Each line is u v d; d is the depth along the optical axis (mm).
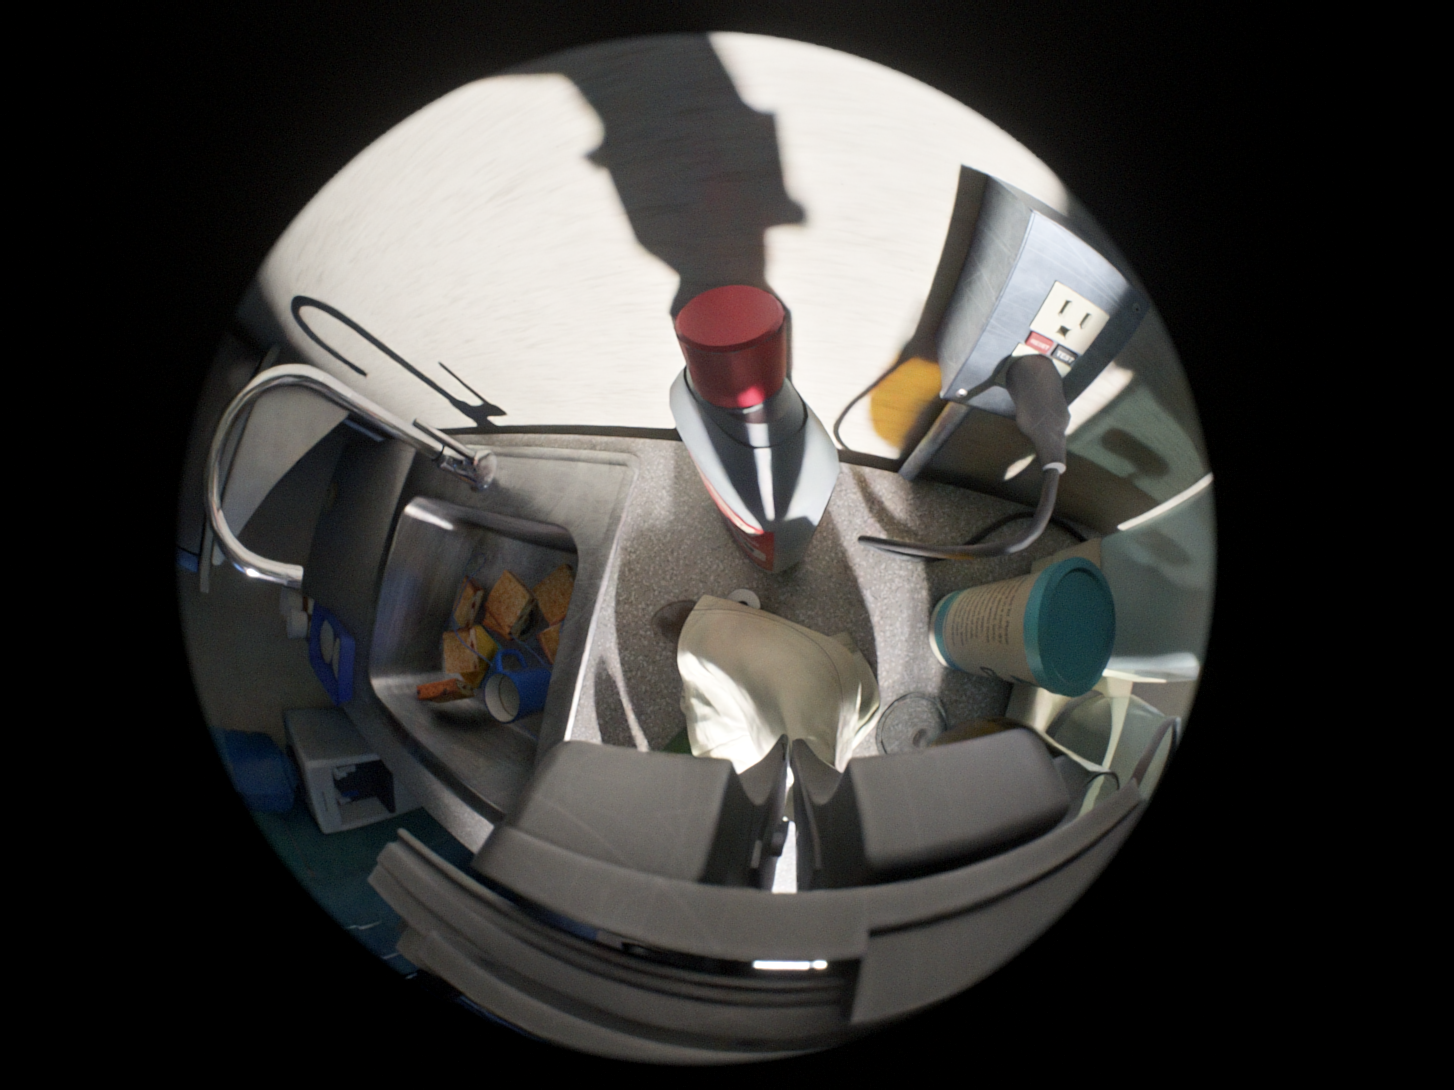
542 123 56
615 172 93
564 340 236
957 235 79
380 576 432
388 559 436
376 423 236
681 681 284
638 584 315
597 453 360
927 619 246
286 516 511
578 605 323
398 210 83
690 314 89
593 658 308
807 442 115
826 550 282
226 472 141
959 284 102
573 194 105
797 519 143
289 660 516
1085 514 218
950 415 179
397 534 446
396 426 259
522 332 228
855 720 183
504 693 452
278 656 474
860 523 280
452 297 182
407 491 459
